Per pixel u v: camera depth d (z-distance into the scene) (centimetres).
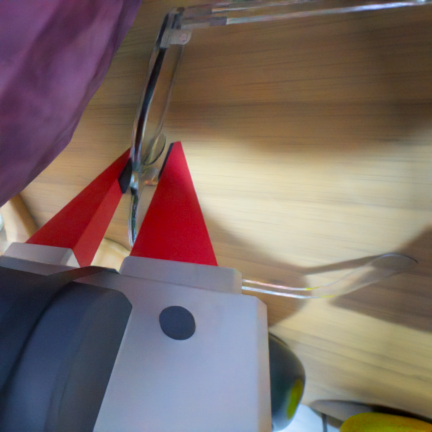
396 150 10.5
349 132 10.8
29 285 5.2
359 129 10.6
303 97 10.7
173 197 10.2
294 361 21.8
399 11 8.1
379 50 8.9
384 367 20.1
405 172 10.9
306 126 11.3
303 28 9.3
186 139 14.2
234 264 19.4
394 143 10.4
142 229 9.4
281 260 17.2
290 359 21.8
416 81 9.0
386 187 11.6
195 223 8.8
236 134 12.9
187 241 8.3
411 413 22.8
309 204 13.7
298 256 16.4
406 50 8.6
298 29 9.4
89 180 20.0
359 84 9.7
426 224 11.9
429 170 10.5
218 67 11.2
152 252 8.4
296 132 11.7
